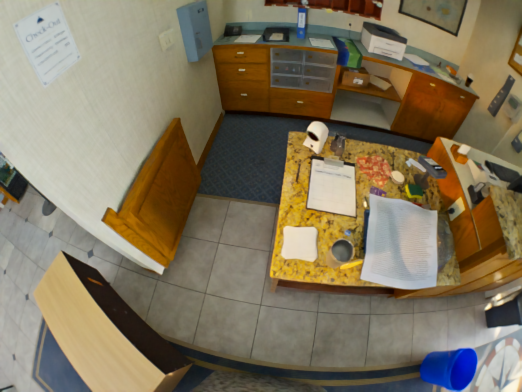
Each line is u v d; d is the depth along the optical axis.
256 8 1.790
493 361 0.647
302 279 0.726
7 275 1.401
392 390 0.862
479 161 0.785
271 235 1.637
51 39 0.408
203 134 2.009
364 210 0.842
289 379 1.041
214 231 1.685
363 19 1.607
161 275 1.495
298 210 0.885
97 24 0.582
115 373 0.632
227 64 1.912
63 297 0.824
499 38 0.720
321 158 1.033
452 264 0.660
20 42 0.294
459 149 0.761
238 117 2.484
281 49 1.705
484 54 1.025
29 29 0.303
